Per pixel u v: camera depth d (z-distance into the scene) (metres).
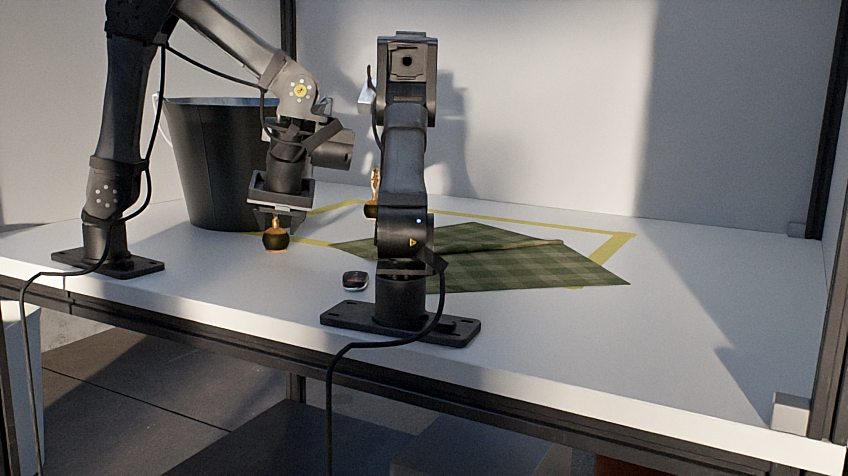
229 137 1.255
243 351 0.929
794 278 1.119
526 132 1.651
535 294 1.003
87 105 1.398
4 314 2.078
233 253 1.178
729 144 1.456
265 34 1.828
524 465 1.268
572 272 1.114
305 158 1.104
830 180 1.359
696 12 1.436
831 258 1.073
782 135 1.408
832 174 1.352
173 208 1.531
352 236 1.320
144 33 0.984
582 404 0.710
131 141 1.038
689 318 0.920
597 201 1.605
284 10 1.865
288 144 1.055
